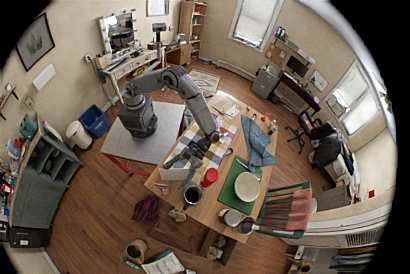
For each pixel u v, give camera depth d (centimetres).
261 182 62.3
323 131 103.1
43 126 59.5
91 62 82.1
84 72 87.7
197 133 70.5
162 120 84.5
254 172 61.4
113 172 126.3
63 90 74.0
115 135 75.8
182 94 32.6
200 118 36.7
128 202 115.6
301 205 49.7
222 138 71.0
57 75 54.0
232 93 209.7
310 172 159.3
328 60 67.1
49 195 70.4
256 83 203.5
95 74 105.4
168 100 181.1
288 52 129.5
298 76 156.1
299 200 53.6
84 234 88.3
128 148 73.0
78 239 82.7
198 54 249.1
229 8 109.6
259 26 119.7
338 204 64.7
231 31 161.8
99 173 123.0
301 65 122.9
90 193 111.2
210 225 51.0
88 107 127.3
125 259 43.0
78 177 115.4
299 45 97.6
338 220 43.1
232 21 137.3
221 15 134.0
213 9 125.3
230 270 93.2
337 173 117.1
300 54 104.2
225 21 145.0
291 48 116.9
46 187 65.1
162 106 90.4
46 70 33.1
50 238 63.9
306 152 178.1
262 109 203.7
